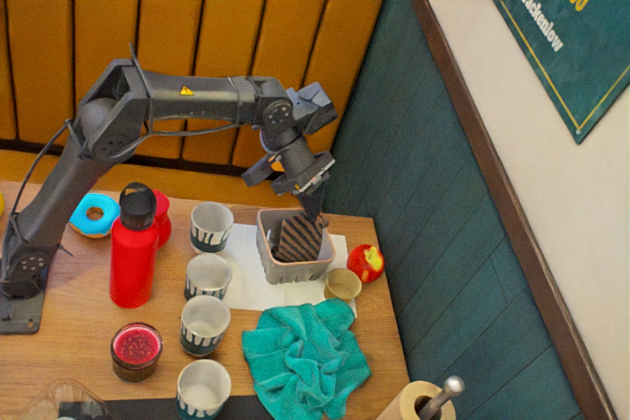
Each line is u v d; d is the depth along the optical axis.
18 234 0.889
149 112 0.799
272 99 0.889
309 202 1.055
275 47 1.460
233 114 0.878
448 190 1.045
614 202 0.672
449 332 0.994
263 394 0.989
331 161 1.029
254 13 1.394
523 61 0.867
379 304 1.201
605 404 0.643
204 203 1.118
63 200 0.859
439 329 1.028
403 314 1.172
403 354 1.139
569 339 0.703
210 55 1.448
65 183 0.840
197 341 0.950
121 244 0.904
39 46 1.370
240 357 1.036
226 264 1.043
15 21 1.323
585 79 0.729
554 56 0.791
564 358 0.708
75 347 0.965
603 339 0.668
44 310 0.992
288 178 1.014
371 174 1.416
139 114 0.777
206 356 1.020
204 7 1.375
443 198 1.060
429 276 1.082
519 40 0.872
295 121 0.937
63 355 0.951
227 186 1.686
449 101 1.074
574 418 0.699
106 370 0.955
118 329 1.007
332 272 1.167
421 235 1.129
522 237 0.809
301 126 0.984
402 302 1.181
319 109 0.950
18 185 1.145
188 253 1.152
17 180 1.495
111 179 1.583
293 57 1.486
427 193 1.122
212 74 1.484
